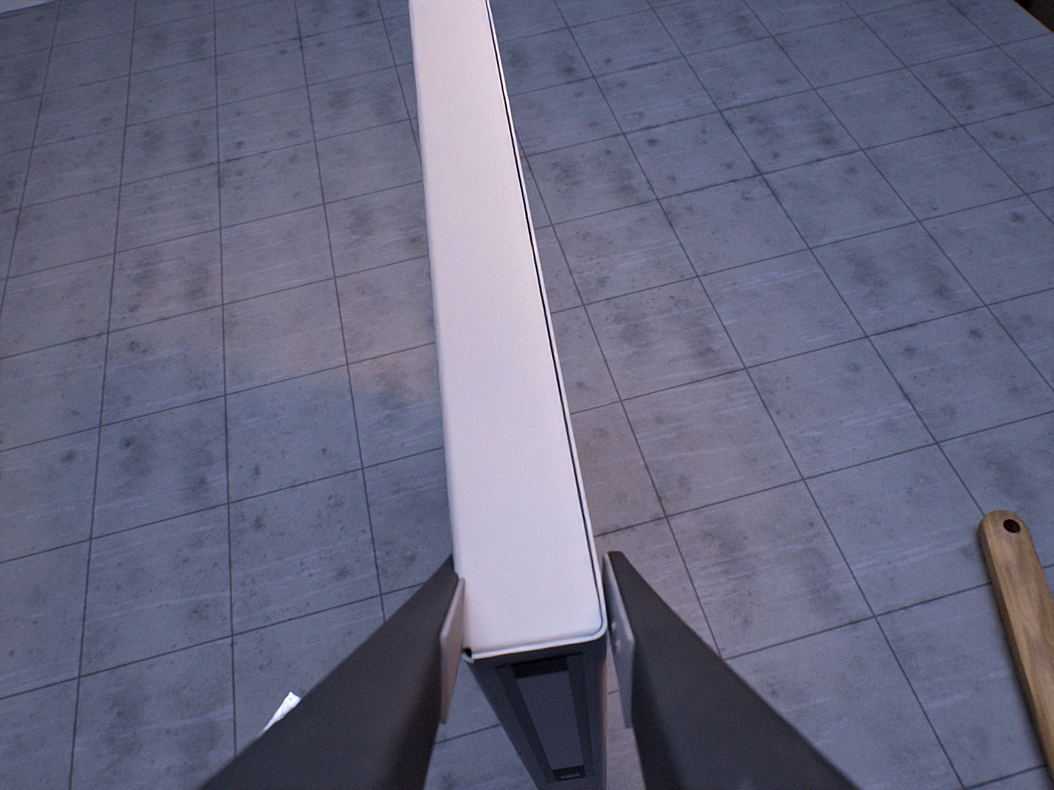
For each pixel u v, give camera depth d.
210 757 0.448
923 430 0.529
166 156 0.771
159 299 0.660
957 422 0.530
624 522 0.509
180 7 0.934
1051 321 0.570
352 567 0.507
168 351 0.626
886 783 0.412
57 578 0.521
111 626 0.498
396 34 0.860
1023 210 0.634
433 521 0.521
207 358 0.618
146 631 0.494
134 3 0.948
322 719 0.098
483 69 0.261
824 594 0.471
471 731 0.444
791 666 0.450
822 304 0.597
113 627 0.498
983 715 0.427
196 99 0.822
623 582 0.157
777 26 0.808
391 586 0.498
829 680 0.444
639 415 0.554
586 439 0.547
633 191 0.686
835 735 0.427
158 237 0.704
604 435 0.548
